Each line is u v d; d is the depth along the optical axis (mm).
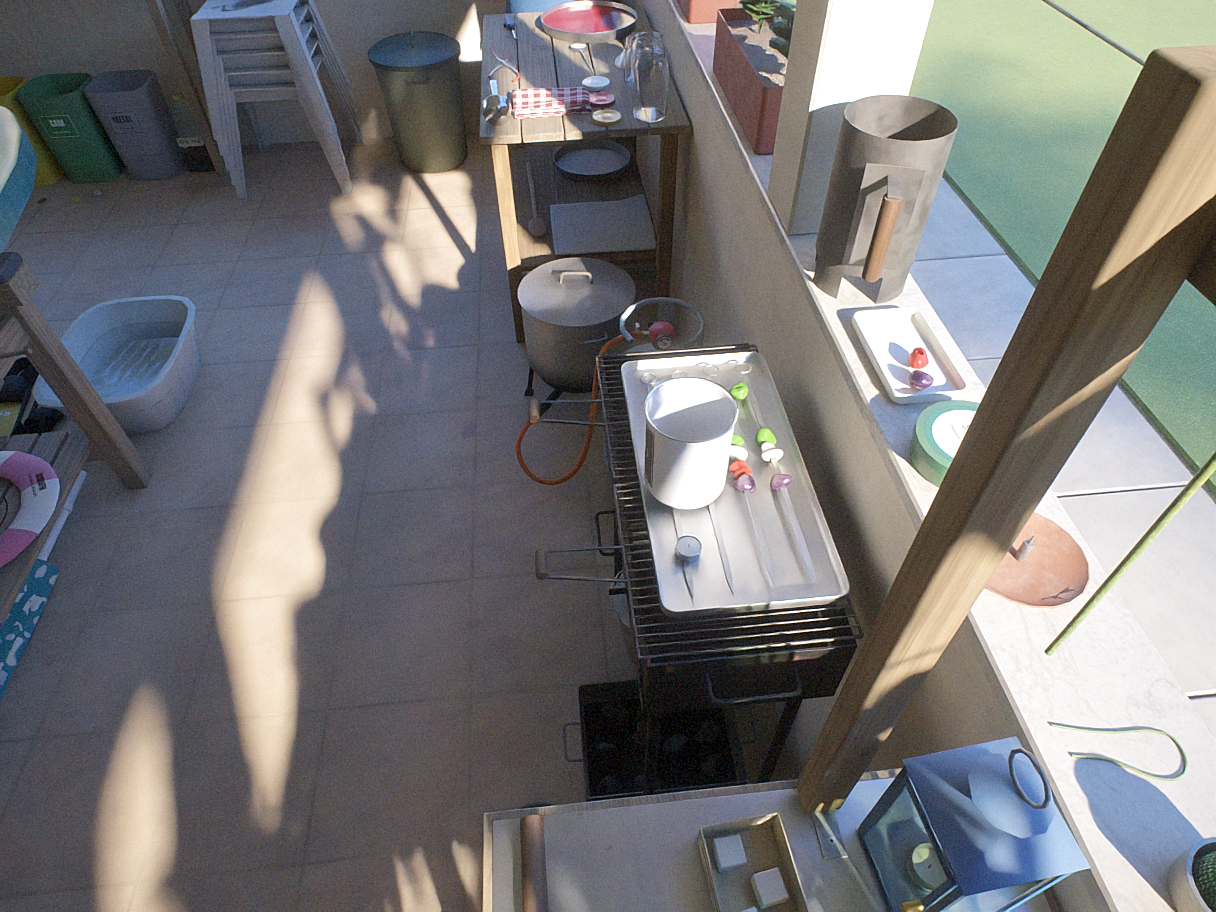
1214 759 724
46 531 1871
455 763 1657
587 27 2596
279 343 2673
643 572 1241
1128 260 289
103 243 3146
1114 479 2201
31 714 1750
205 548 2066
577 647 1844
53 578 1944
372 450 2309
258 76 3122
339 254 3060
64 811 1602
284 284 2921
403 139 3411
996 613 836
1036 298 333
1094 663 794
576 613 1909
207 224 3237
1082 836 680
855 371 1116
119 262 3045
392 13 3390
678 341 2645
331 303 2831
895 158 1048
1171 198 271
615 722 1694
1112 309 307
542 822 757
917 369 1112
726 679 1023
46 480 1946
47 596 1916
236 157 3260
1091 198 294
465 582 1978
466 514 2133
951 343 1156
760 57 1662
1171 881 645
